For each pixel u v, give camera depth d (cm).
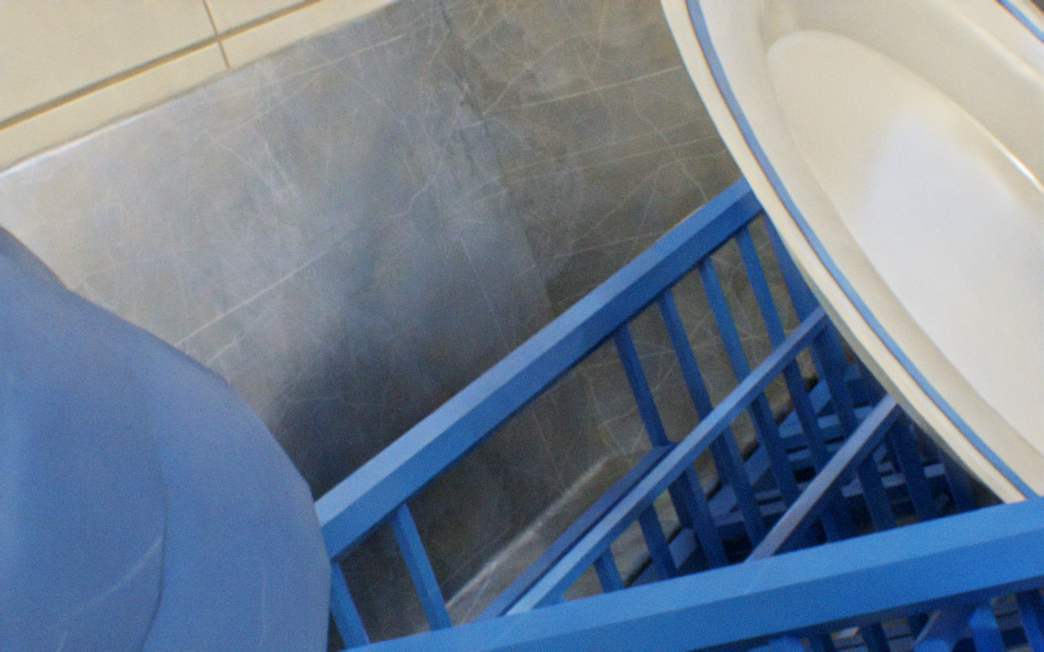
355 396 89.2
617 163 101.0
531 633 47.8
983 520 44.1
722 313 89.6
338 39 94.2
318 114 91.7
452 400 71.9
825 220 48.0
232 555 5.2
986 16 62.6
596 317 79.9
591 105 100.7
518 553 95.1
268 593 5.3
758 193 46.3
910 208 55.5
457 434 70.7
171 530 5.0
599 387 104.0
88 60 89.1
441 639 48.9
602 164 101.2
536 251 103.4
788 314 100.1
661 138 100.0
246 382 83.6
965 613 47.1
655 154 100.3
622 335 82.1
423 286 95.2
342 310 89.9
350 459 88.0
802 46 57.1
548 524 97.8
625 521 62.6
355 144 93.4
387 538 88.8
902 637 68.0
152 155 82.1
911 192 56.1
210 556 5.1
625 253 101.9
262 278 85.9
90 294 77.4
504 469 97.2
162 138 82.8
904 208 55.3
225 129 86.2
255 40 99.0
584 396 104.4
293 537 5.4
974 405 47.5
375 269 92.5
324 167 91.1
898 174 56.3
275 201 87.8
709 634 46.3
